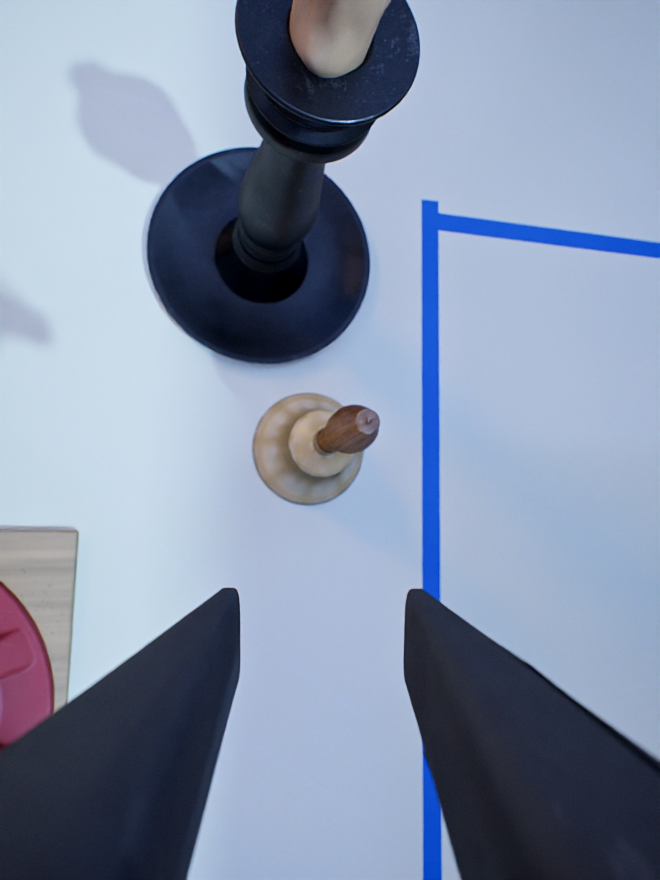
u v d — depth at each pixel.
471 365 0.493
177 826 0.065
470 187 0.508
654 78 0.561
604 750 0.064
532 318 0.509
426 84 0.507
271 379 0.455
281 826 0.428
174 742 0.068
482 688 0.077
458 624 0.099
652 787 0.058
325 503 0.456
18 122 0.432
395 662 0.456
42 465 0.415
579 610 0.494
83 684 0.408
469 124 0.513
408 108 0.502
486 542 0.482
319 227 0.472
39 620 0.398
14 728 0.380
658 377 0.532
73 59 0.445
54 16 0.445
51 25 0.443
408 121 0.501
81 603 0.412
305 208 0.343
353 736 0.445
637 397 0.525
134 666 0.082
